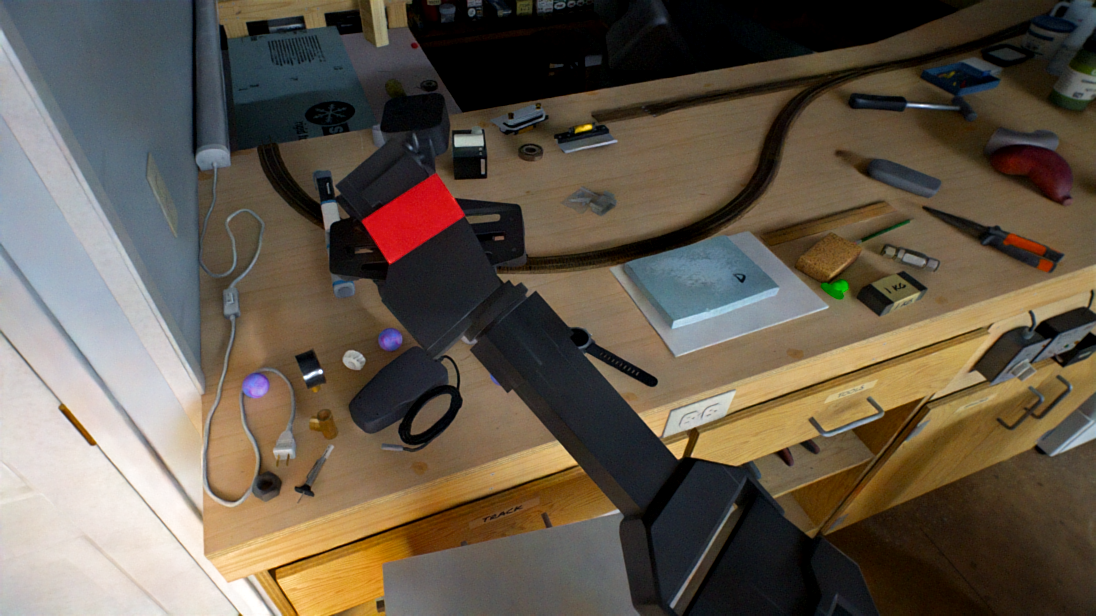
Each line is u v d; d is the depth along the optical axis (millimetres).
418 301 337
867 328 989
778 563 336
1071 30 1675
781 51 2994
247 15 2088
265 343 952
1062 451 1955
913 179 1252
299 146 1365
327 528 775
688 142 1396
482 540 926
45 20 644
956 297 1042
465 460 810
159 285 815
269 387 891
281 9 2113
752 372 921
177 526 1055
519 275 1070
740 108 1515
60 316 724
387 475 793
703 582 325
